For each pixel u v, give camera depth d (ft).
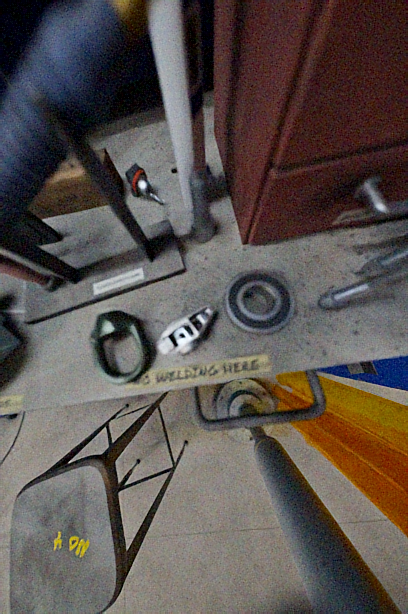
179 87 0.339
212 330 0.504
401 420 2.635
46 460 3.180
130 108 0.957
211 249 0.591
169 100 0.365
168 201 0.692
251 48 0.309
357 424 2.696
